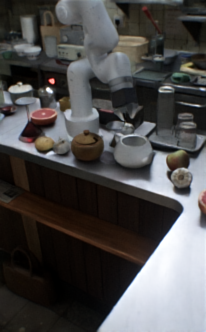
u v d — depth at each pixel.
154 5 2.712
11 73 3.113
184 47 2.737
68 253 1.726
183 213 0.971
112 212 1.409
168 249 0.860
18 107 1.675
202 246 0.863
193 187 1.070
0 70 3.171
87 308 1.853
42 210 1.528
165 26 2.736
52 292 1.840
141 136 1.196
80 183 1.431
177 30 2.700
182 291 0.756
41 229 1.753
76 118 1.340
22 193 1.641
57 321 1.798
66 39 2.843
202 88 2.221
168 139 1.319
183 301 0.735
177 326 0.688
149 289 0.764
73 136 1.365
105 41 1.121
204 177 1.112
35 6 3.323
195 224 0.931
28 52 2.919
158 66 2.499
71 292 1.878
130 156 1.133
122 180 1.119
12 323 1.800
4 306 1.888
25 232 1.854
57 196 1.556
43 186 1.580
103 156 1.250
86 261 1.670
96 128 1.366
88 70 1.265
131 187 1.100
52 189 1.552
